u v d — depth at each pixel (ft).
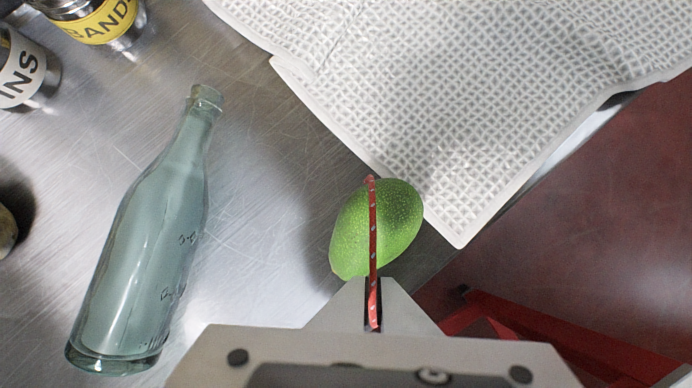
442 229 0.967
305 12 1.031
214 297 0.975
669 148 3.765
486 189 0.977
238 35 1.079
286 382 0.238
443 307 3.630
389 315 0.506
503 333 2.922
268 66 1.062
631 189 3.721
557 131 0.992
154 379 0.952
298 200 1.003
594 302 3.582
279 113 1.041
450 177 0.985
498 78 1.019
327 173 1.011
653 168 3.742
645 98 3.848
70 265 1.002
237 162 1.025
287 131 1.032
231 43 1.077
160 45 1.085
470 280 3.657
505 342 0.372
